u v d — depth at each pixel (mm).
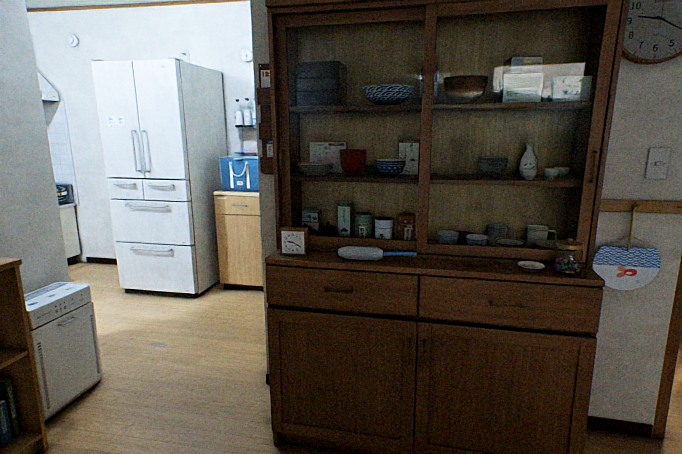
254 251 3814
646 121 1822
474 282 1639
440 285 1670
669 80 1776
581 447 1688
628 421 2103
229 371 2638
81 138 4517
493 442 1770
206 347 2930
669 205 1857
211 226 3949
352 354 1823
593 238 1652
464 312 1673
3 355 1860
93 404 2341
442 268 1667
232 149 4186
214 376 2586
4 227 2211
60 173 4659
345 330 1806
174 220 3616
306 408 1929
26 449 1957
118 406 2320
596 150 1589
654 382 2042
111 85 3472
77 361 2352
